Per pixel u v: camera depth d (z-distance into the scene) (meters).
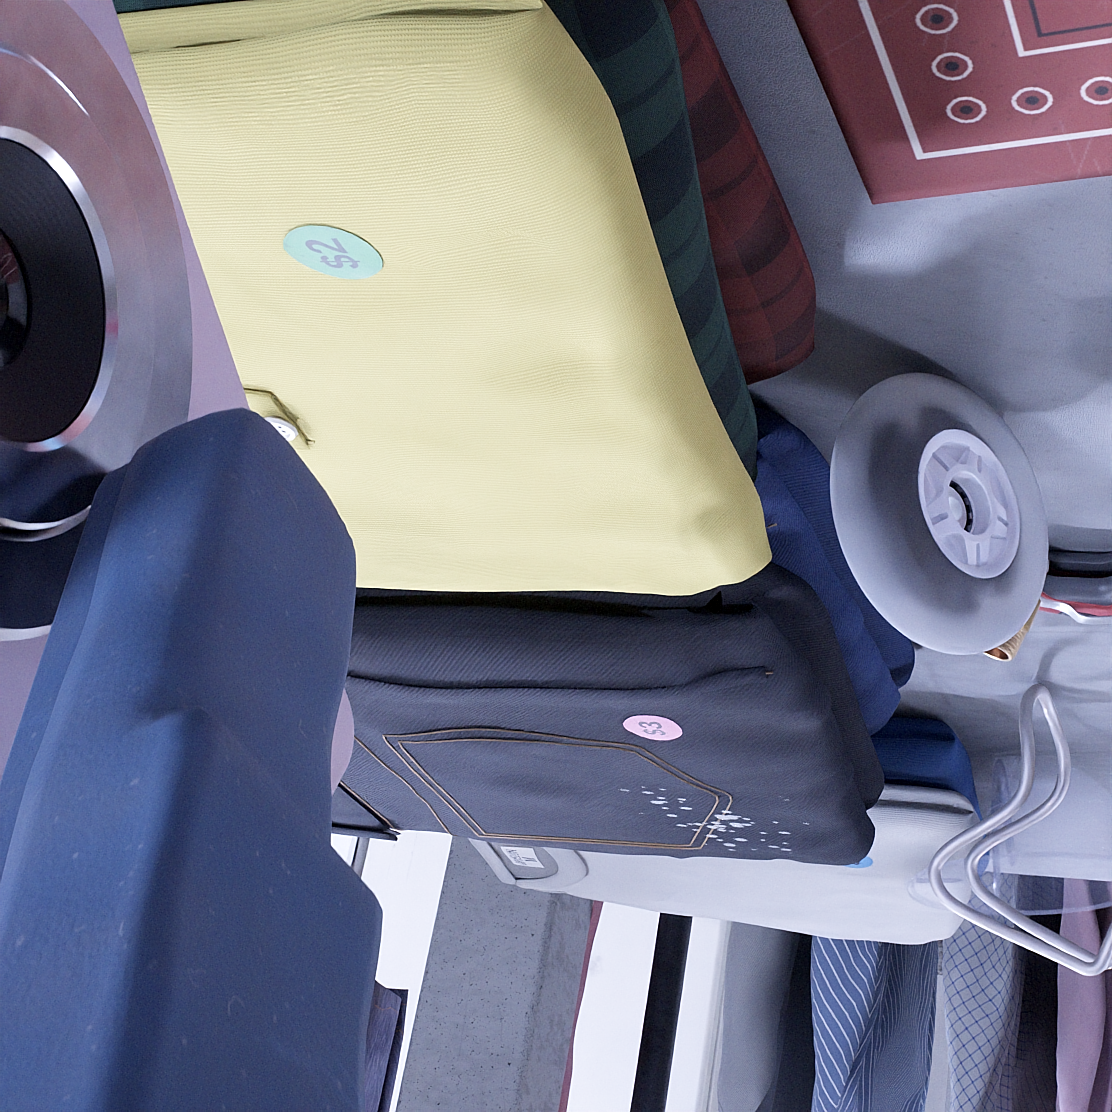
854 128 0.493
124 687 0.093
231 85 0.350
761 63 0.476
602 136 0.360
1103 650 0.785
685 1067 2.853
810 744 0.673
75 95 0.120
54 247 0.119
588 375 0.426
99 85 0.122
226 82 0.351
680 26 0.432
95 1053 0.071
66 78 0.119
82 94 0.120
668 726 0.655
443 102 0.342
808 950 1.454
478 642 0.633
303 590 0.111
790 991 1.420
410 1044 1.196
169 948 0.075
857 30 0.458
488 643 0.632
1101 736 0.879
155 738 0.087
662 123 0.399
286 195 0.373
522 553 0.523
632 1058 2.885
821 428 0.649
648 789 0.728
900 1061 1.483
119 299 0.122
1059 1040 1.223
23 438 0.113
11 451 0.110
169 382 0.130
